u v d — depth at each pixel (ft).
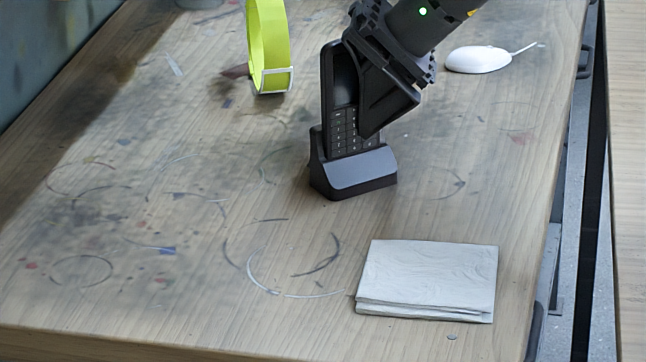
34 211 4.942
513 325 4.324
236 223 4.861
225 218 4.890
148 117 5.566
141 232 4.814
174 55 6.075
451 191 5.039
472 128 5.461
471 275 4.512
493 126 5.474
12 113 5.615
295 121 5.525
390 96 4.873
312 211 4.926
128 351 4.296
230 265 4.630
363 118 4.969
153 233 4.808
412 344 4.243
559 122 5.499
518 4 6.537
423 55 4.873
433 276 4.508
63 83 5.842
